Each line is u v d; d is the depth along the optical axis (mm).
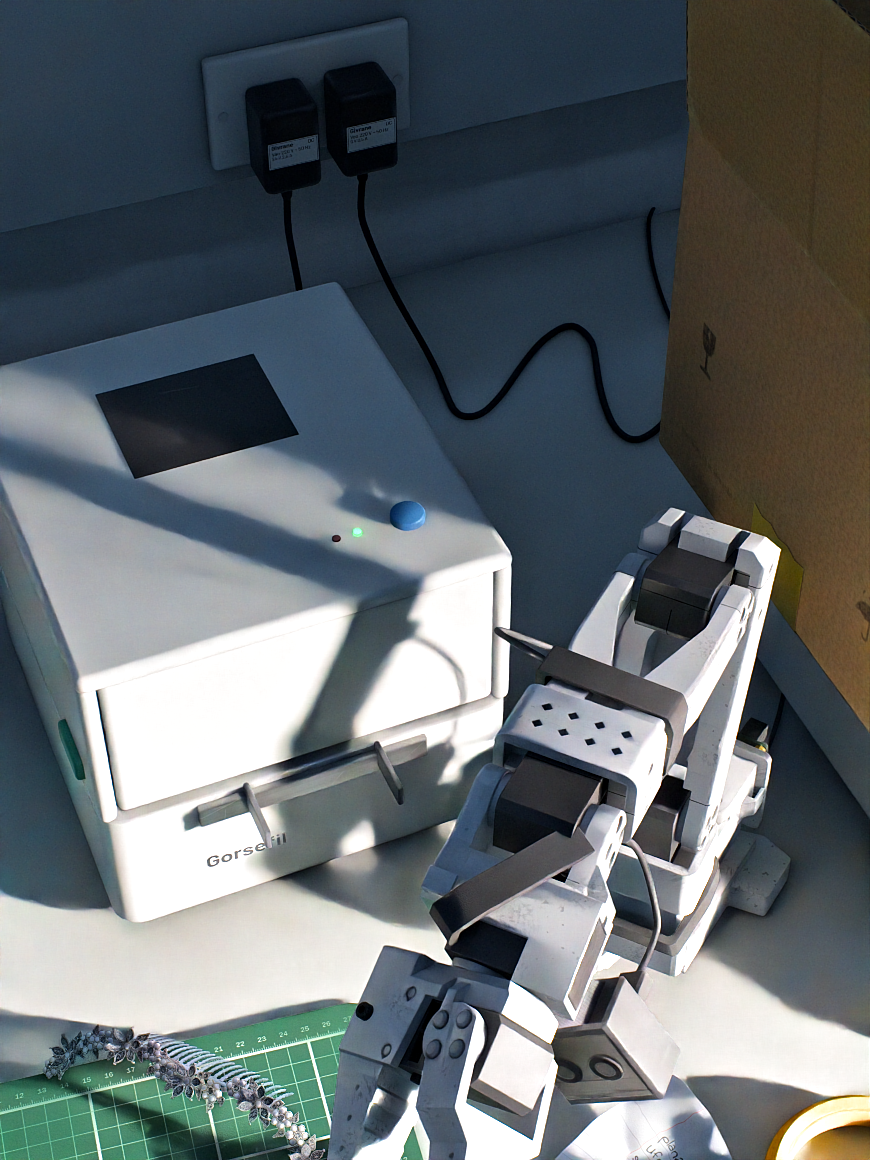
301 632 910
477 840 723
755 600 830
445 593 930
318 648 921
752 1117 935
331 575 922
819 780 1071
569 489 1227
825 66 803
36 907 1018
